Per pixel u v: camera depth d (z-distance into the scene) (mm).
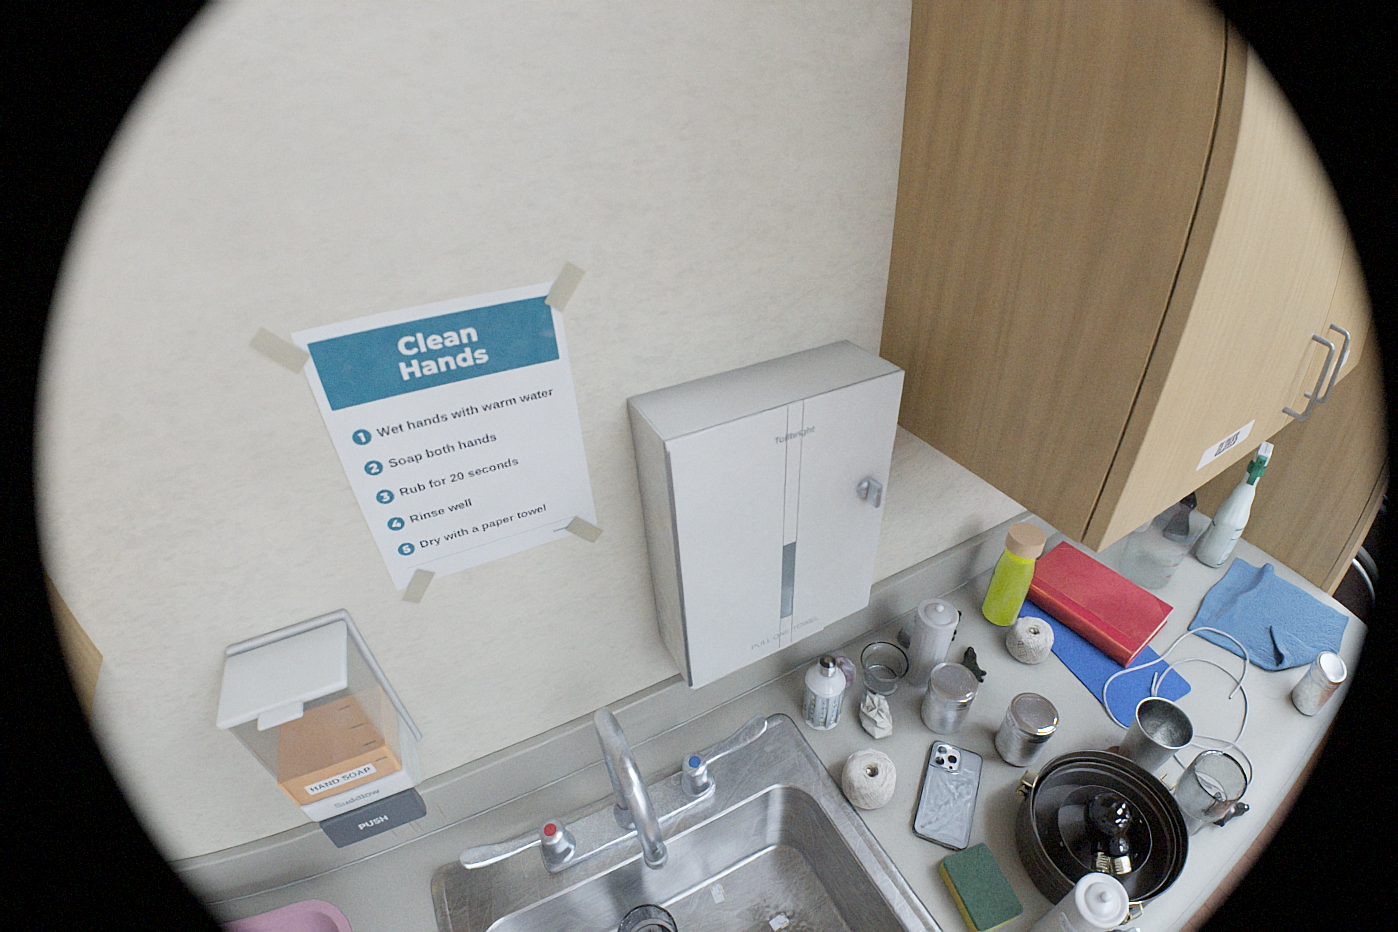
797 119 536
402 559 569
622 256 526
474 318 492
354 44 360
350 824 571
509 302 499
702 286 577
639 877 764
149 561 451
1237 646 931
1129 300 437
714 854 828
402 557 568
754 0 464
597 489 638
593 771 843
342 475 503
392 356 475
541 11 402
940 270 607
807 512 661
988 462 624
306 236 404
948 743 851
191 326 393
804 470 624
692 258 558
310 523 508
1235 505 1036
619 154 481
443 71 394
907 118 581
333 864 710
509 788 793
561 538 648
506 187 454
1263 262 427
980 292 569
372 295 446
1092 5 380
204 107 333
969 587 1108
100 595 438
